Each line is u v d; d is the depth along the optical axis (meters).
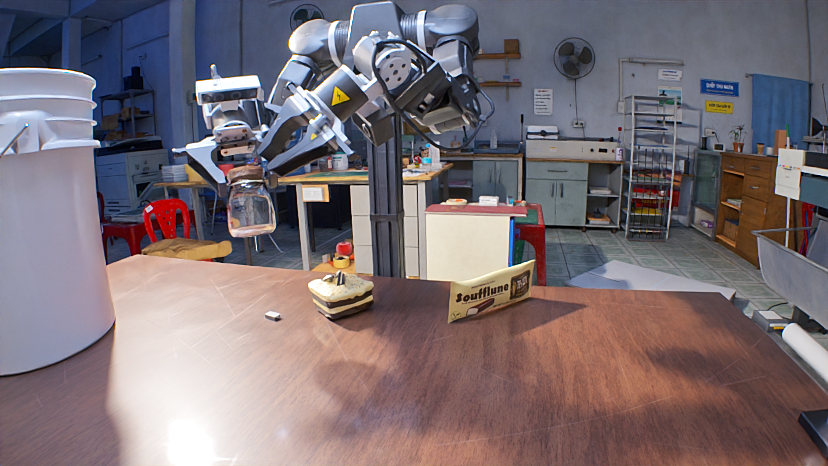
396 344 0.487
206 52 5.247
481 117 0.640
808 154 1.327
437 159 2.825
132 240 2.343
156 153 4.893
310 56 0.795
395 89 0.540
